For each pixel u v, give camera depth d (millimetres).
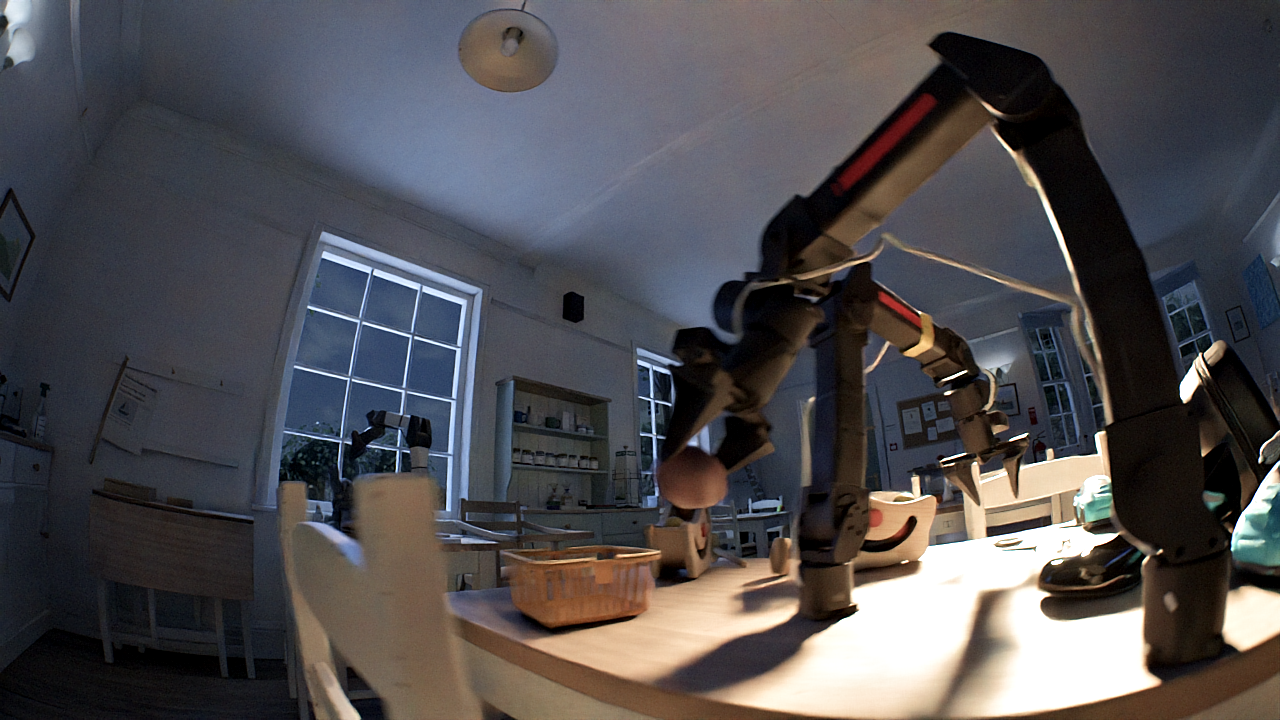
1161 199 1931
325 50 1389
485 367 2886
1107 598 187
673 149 2301
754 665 288
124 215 1148
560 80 1827
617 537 2941
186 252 1463
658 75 1828
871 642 289
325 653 303
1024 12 1096
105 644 593
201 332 1505
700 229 3080
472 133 2091
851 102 1915
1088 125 1601
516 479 2838
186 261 1462
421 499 140
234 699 866
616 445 3692
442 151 2184
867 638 301
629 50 1686
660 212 2882
